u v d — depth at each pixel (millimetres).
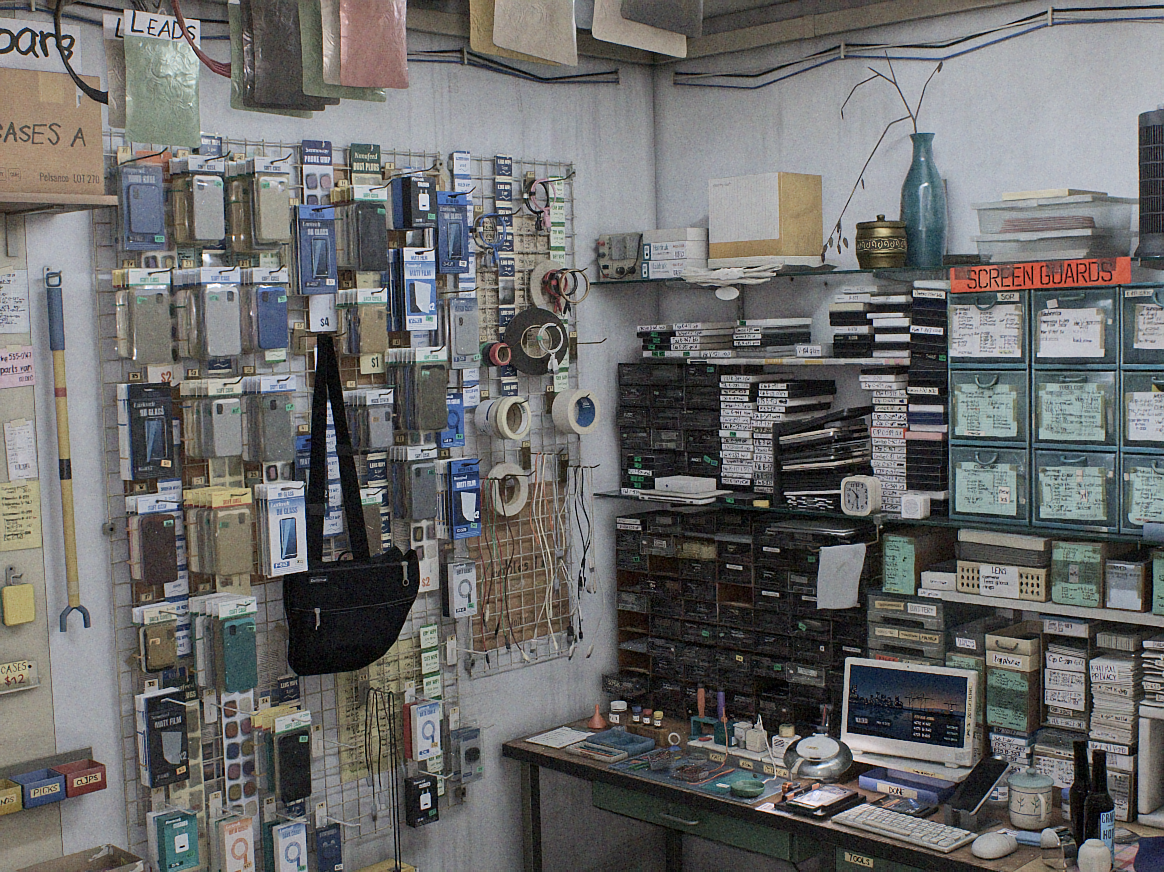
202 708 3188
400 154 3516
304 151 3297
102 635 3017
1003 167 3426
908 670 3291
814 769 3180
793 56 3805
